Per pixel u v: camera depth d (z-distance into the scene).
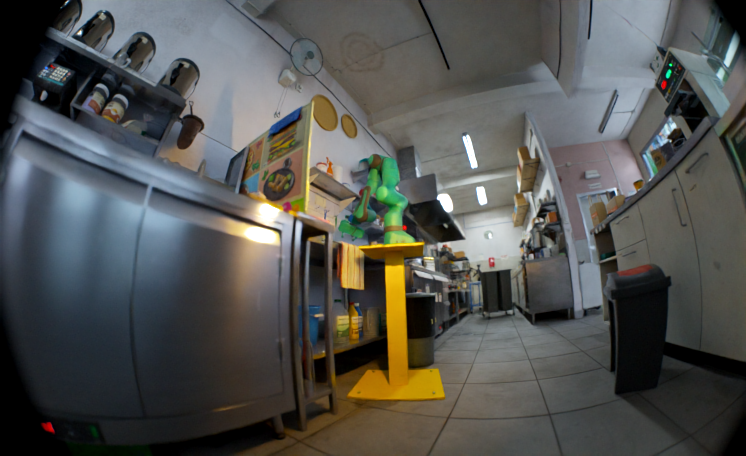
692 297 0.344
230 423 0.379
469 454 0.454
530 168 3.267
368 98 2.943
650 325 0.430
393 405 0.872
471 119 3.364
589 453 0.262
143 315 0.279
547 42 1.624
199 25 0.827
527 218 5.270
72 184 0.132
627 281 0.552
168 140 0.841
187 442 0.319
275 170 1.000
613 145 3.183
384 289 2.090
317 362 1.578
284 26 1.656
